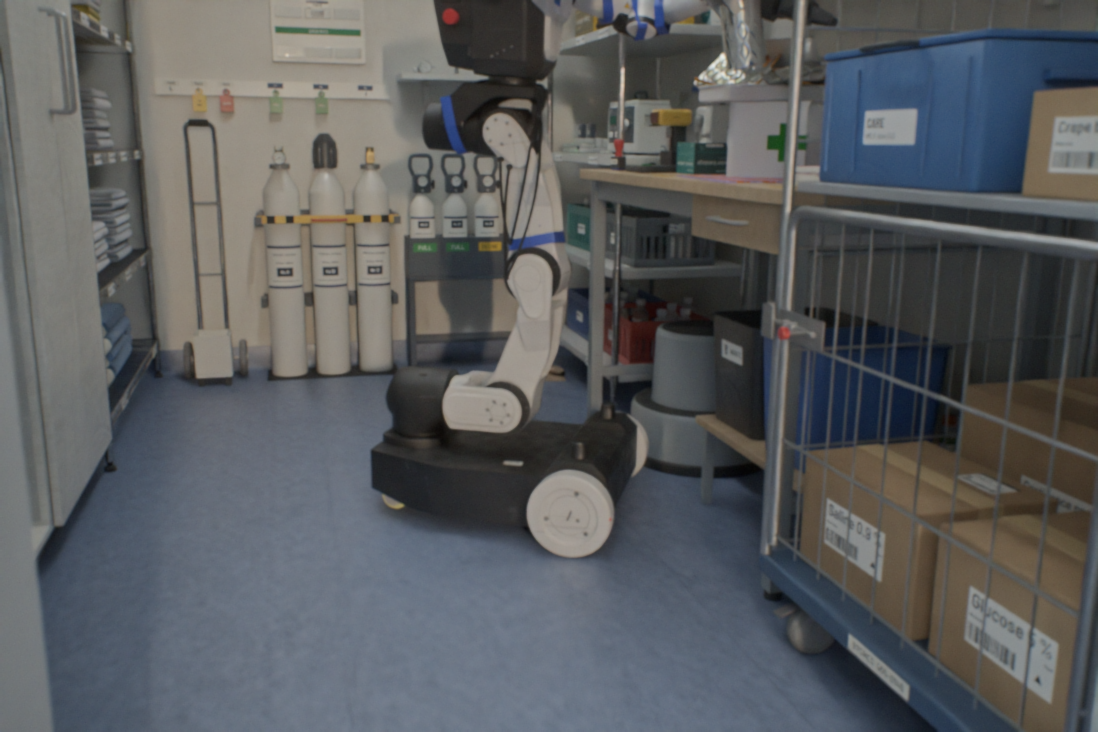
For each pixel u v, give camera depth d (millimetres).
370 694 1704
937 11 2450
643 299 3731
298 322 3907
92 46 3679
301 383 3859
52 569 2191
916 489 1423
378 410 3482
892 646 1545
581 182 4267
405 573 2177
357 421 3345
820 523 1686
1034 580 1296
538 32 2223
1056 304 2117
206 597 2060
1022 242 1184
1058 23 2080
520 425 2459
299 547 2312
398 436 2535
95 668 1786
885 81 1502
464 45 2262
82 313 2465
